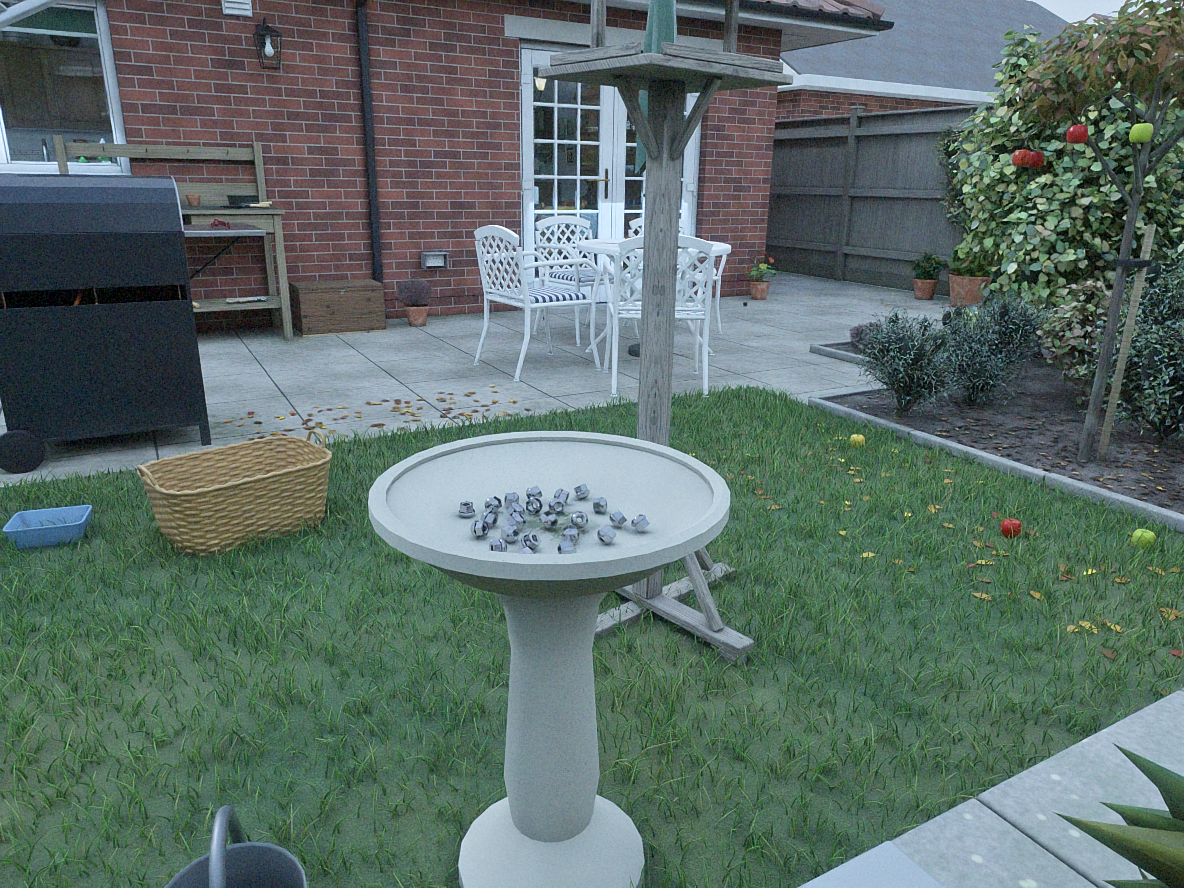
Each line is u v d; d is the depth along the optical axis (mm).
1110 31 2588
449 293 6622
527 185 6777
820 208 9680
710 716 1727
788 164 10035
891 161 8706
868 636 2043
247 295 5885
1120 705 1788
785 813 1466
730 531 2619
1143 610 2166
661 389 1945
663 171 1783
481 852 1289
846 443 3439
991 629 2086
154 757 1578
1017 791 879
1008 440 3550
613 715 1725
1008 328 4004
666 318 1897
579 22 6530
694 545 978
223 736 1605
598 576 913
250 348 5277
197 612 2100
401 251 6339
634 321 5806
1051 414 3928
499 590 982
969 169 4918
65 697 1728
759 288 7781
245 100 5543
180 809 1450
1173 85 3044
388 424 3714
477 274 6694
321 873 1323
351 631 2025
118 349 3139
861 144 9024
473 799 1486
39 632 1997
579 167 6984
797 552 2451
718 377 4717
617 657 1872
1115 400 3227
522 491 1281
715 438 3552
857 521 2738
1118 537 2648
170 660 1892
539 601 1076
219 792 1492
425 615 2105
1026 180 4946
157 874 1315
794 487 3021
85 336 3074
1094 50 2628
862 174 9067
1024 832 828
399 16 5869
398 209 6240
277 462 2813
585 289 7327
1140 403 3320
